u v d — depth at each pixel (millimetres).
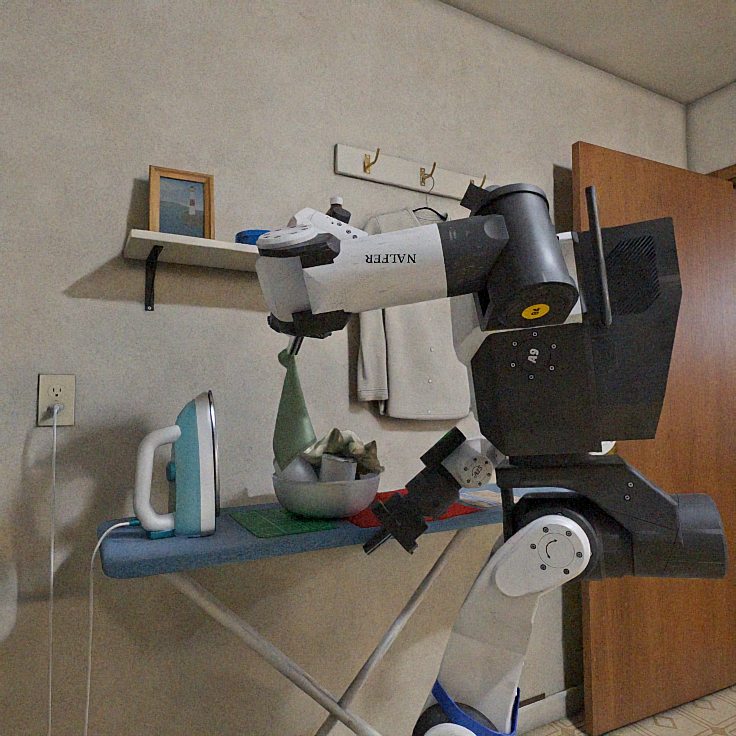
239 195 1417
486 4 1787
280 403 1039
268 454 1421
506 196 615
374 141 1625
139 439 1273
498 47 1888
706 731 1797
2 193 1167
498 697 777
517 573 740
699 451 2046
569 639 1914
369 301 629
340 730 1481
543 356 713
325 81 1555
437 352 1628
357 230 901
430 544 1652
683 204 2078
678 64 2115
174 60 1354
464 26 1818
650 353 687
